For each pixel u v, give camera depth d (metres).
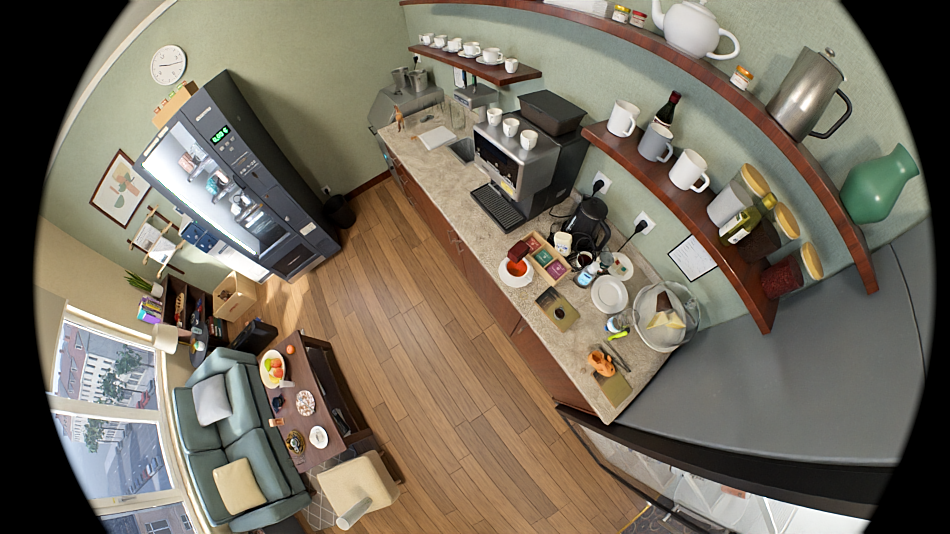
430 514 1.249
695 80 0.353
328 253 1.963
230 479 0.741
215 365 1.111
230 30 0.424
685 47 0.245
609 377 0.795
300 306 1.888
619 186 0.853
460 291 1.914
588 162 0.918
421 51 0.964
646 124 0.585
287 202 1.320
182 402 0.800
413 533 1.172
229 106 0.665
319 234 1.737
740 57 0.202
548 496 1.292
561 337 0.875
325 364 1.551
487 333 1.780
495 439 1.482
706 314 0.744
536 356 1.239
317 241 1.774
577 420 1.053
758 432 0.218
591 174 0.947
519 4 0.411
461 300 1.885
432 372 1.674
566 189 1.027
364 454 1.176
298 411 1.152
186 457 0.615
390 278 1.973
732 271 0.406
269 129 1.216
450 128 1.396
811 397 0.142
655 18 0.254
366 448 1.442
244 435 1.054
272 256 1.529
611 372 0.770
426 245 2.089
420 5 0.927
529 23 0.621
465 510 1.267
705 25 0.171
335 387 1.487
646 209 0.797
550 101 0.715
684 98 0.418
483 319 1.822
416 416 1.550
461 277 1.961
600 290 0.920
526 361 1.692
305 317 1.846
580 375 0.817
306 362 1.280
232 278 1.774
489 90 0.948
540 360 1.210
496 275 0.979
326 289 1.948
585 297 0.933
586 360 0.837
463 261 1.522
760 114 0.181
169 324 0.969
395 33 1.220
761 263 0.411
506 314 1.294
